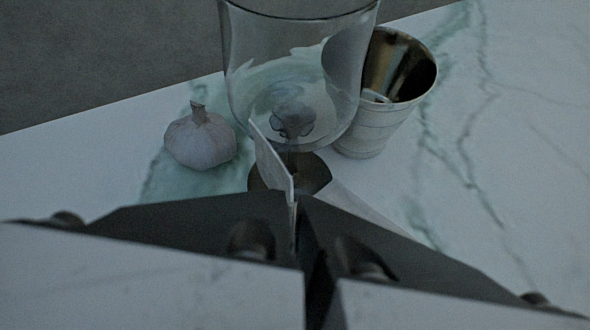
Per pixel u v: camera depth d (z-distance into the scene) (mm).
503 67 388
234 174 305
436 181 305
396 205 292
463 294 50
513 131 338
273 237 61
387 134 277
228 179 302
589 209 293
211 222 61
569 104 359
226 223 63
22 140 321
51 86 506
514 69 386
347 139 289
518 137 334
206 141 275
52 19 436
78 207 285
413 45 271
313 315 59
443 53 399
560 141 332
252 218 69
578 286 257
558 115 350
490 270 263
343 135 287
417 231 279
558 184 306
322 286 56
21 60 460
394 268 56
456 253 270
